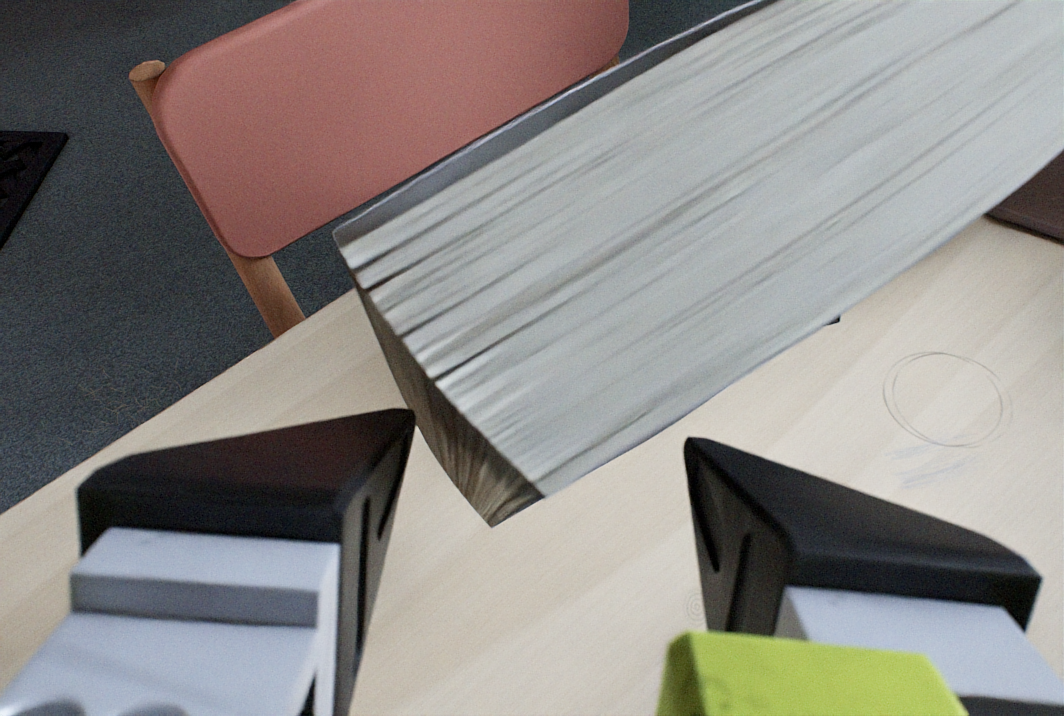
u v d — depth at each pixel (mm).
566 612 327
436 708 311
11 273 1421
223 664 79
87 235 1458
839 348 384
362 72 587
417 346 107
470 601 332
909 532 101
